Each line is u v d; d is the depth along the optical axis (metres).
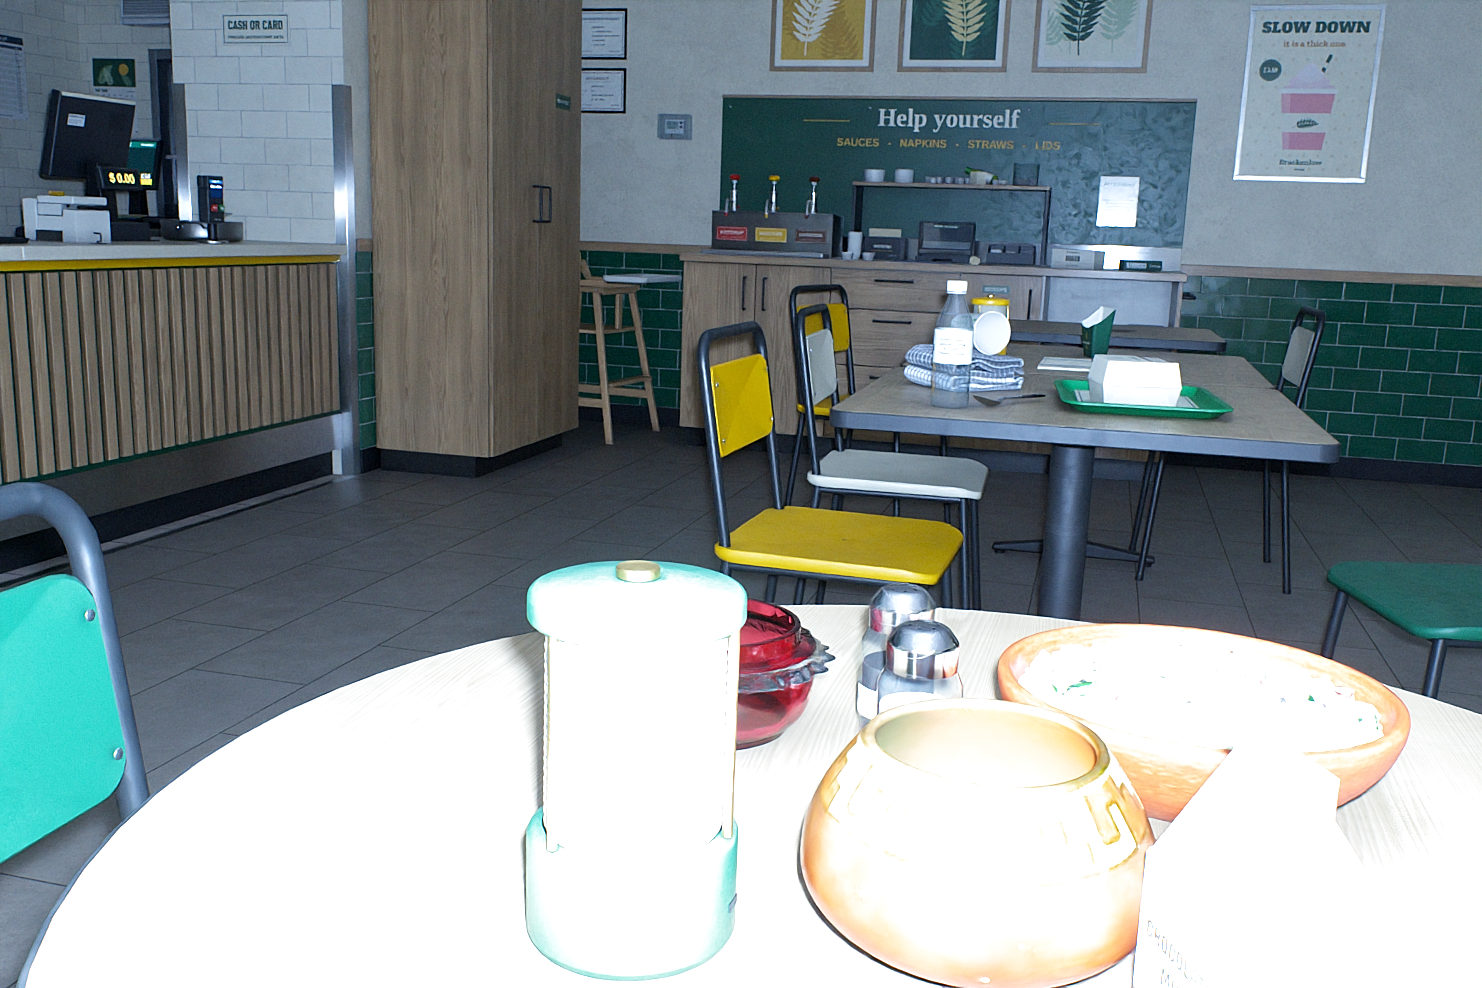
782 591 3.804
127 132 4.434
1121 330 4.126
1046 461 5.826
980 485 3.112
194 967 0.492
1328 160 5.780
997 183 6.059
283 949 0.506
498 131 5.050
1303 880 0.399
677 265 6.648
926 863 0.462
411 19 5.000
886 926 0.467
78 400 3.838
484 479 5.278
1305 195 5.833
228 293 4.452
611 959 0.488
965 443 5.827
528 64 5.253
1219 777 0.445
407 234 5.169
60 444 3.785
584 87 6.610
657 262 6.673
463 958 0.504
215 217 4.479
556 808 0.491
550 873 0.493
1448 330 5.774
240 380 4.555
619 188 6.662
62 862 2.095
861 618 0.965
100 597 0.925
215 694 2.842
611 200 6.685
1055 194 6.093
